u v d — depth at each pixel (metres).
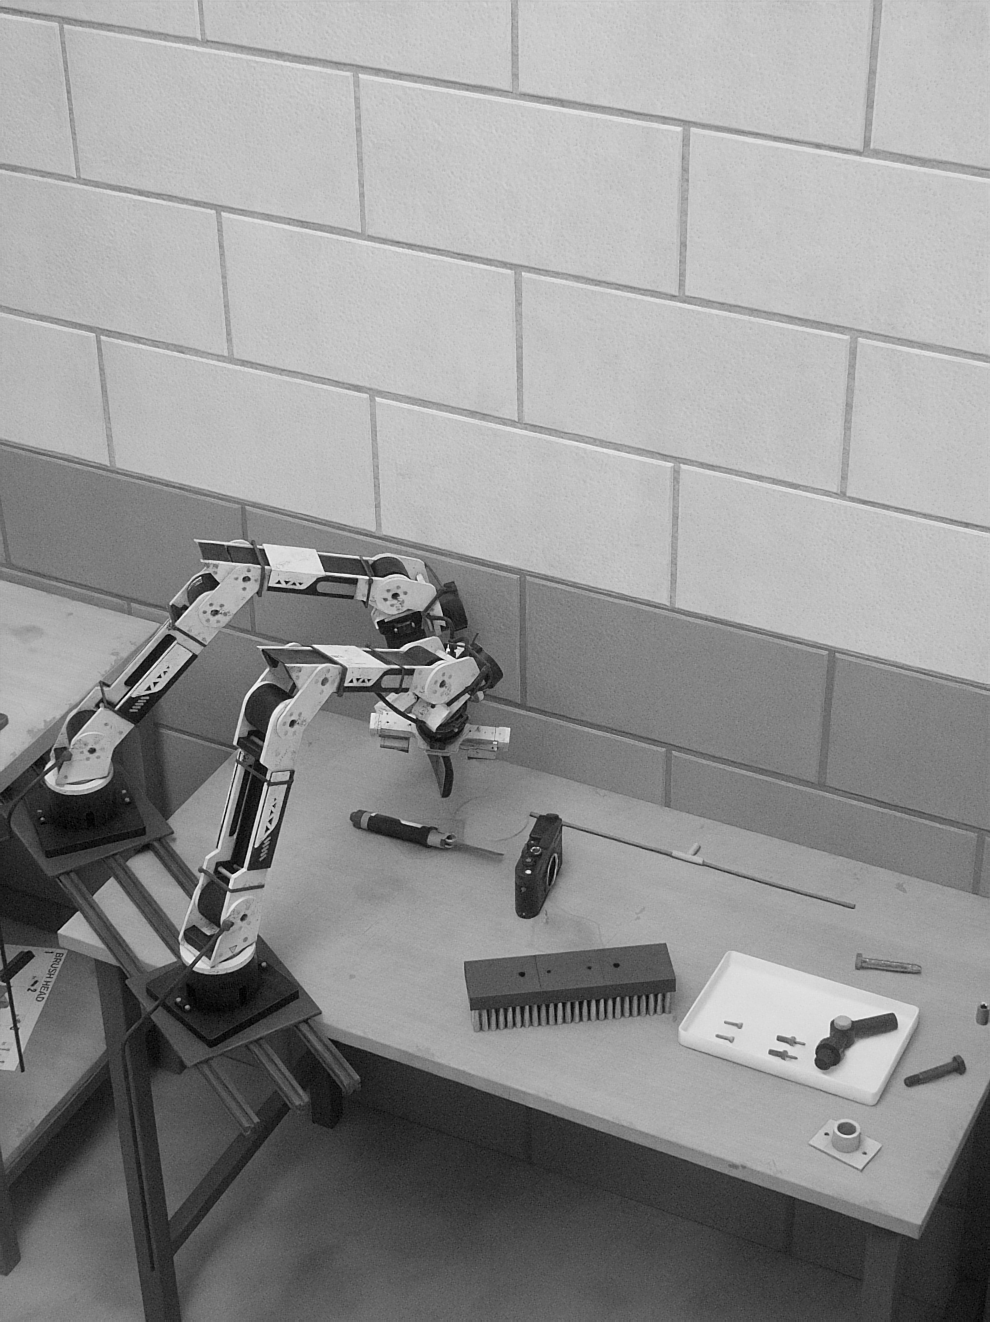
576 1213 3.927
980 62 2.708
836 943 3.227
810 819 3.371
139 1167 3.183
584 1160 3.947
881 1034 3.076
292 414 3.425
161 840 3.405
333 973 3.199
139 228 3.379
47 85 3.324
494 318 3.184
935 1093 2.994
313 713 2.978
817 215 2.894
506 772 3.553
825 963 3.195
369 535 3.478
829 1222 3.761
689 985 3.165
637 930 3.257
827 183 2.867
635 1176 3.911
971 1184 3.485
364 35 3.053
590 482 3.247
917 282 2.880
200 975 3.054
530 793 3.510
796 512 3.123
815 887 3.323
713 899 3.306
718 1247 3.862
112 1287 3.821
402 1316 3.761
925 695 3.176
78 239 3.440
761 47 2.817
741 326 3.020
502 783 3.531
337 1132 4.088
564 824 3.443
